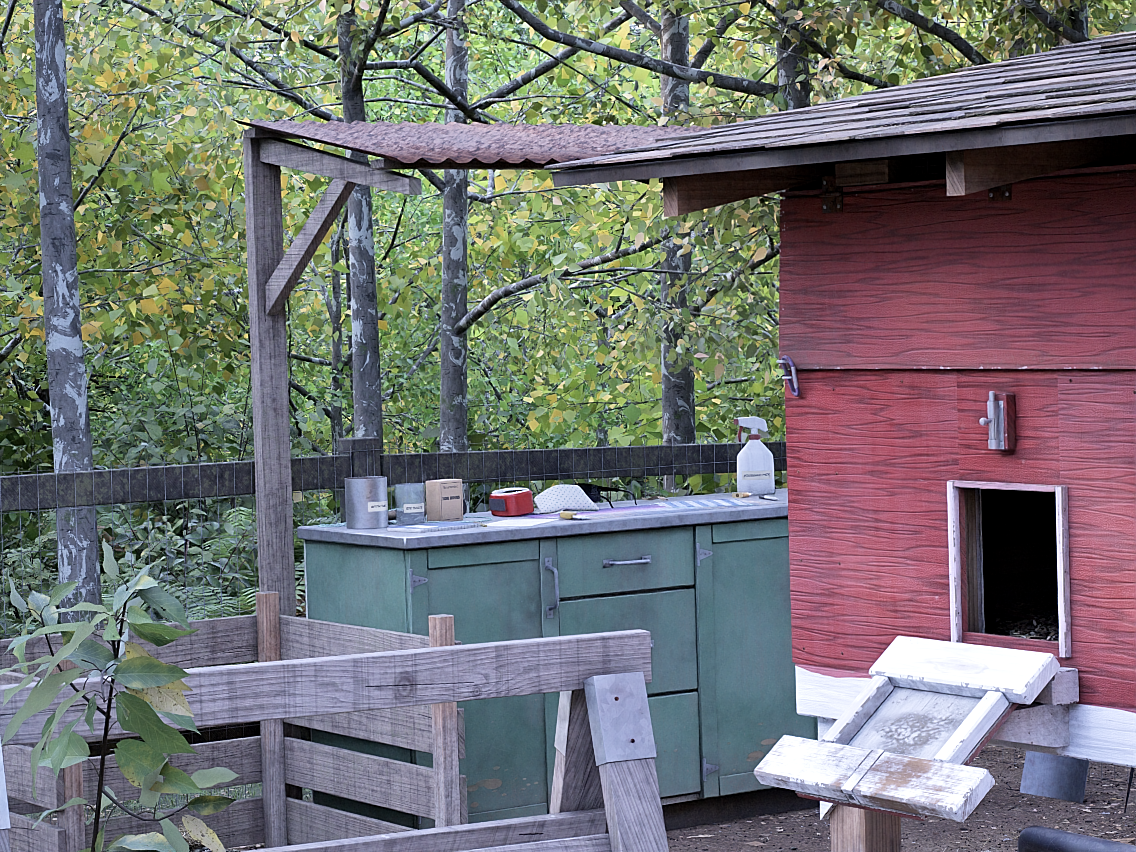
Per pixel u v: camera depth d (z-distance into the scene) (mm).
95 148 12937
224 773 3498
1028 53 11235
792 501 4835
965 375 4466
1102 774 8379
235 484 7542
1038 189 4312
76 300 8616
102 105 15682
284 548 7552
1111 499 4219
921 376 4551
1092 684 4271
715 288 13456
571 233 15570
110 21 14984
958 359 4461
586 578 7448
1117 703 4230
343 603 7412
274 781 7449
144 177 13016
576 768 4914
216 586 11247
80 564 8581
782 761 4383
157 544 11201
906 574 4604
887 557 4641
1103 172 4216
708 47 13762
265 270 7505
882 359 4609
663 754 7601
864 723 4392
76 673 3364
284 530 7551
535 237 16317
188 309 14765
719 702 7705
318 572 7512
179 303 14692
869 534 4675
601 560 7475
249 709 4554
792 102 11728
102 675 3314
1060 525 4293
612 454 8234
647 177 4641
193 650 7359
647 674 4868
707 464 8431
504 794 7312
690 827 7735
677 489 13755
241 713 4548
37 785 6250
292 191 17076
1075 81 4467
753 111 11380
